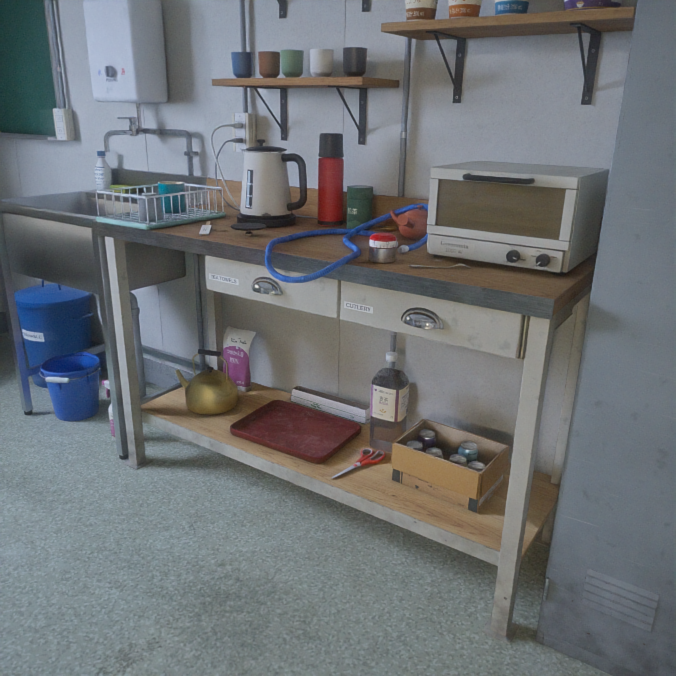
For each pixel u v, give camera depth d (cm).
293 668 141.0
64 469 216.3
